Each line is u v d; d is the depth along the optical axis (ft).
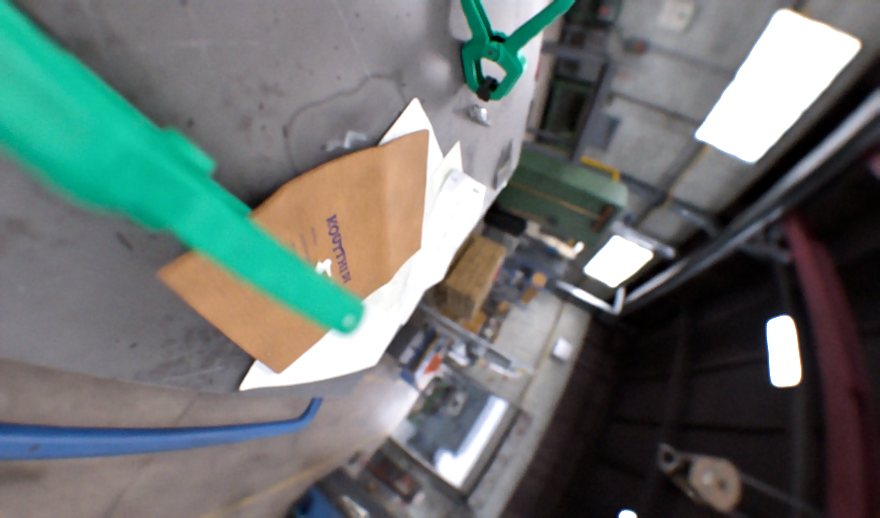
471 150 1.386
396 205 0.947
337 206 0.690
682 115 10.412
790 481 4.208
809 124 5.672
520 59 0.744
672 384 15.390
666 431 13.321
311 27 0.386
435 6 0.605
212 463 3.470
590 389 25.476
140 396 2.024
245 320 0.544
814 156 5.615
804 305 7.834
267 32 0.329
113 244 0.267
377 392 11.551
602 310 29.627
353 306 0.290
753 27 5.302
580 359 27.790
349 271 0.892
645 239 17.240
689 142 11.101
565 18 10.223
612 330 29.106
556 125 16.708
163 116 0.266
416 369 11.814
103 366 0.286
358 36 0.481
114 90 0.194
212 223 0.207
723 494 2.029
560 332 29.823
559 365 27.467
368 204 0.798
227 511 4.371
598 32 9.203
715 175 11.079
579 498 18.078
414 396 25.484
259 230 0.238
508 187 10.711
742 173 9.722
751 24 5.286
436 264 1.775
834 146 4.578
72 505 1.215
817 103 4.946
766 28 4.939
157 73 0.230
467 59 0.840
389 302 1.373
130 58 0.192
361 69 0.542
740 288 13.729
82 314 0.242
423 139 0.904
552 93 14.997
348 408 8.996
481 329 29.290
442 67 0.797
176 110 0.278
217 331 0.517
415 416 31.327
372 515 10.013
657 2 7.383
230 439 0.744
